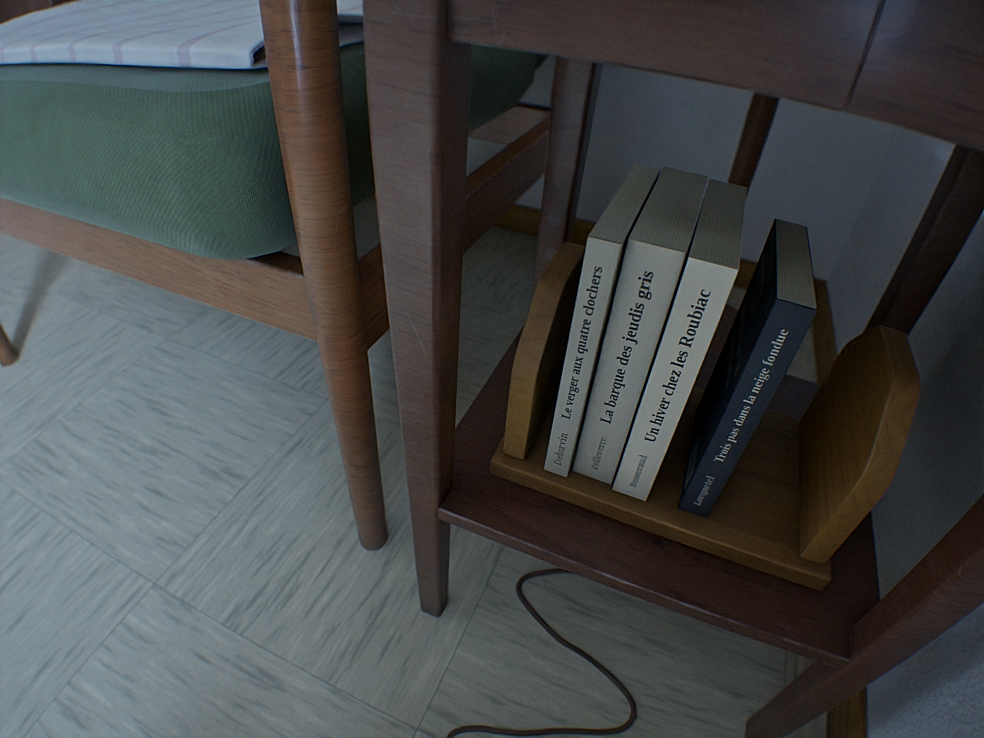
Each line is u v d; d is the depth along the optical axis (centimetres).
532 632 50.4
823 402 40.6
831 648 32.2
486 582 54.0
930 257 39.4
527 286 97.4
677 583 35.4
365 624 49.9
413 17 18.8
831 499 33.2
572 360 33.0
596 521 38.8
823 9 14.6
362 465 46.7
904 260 42.0
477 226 54.8
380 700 44.8
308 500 60.0
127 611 48.3
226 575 52.3
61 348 76.4
